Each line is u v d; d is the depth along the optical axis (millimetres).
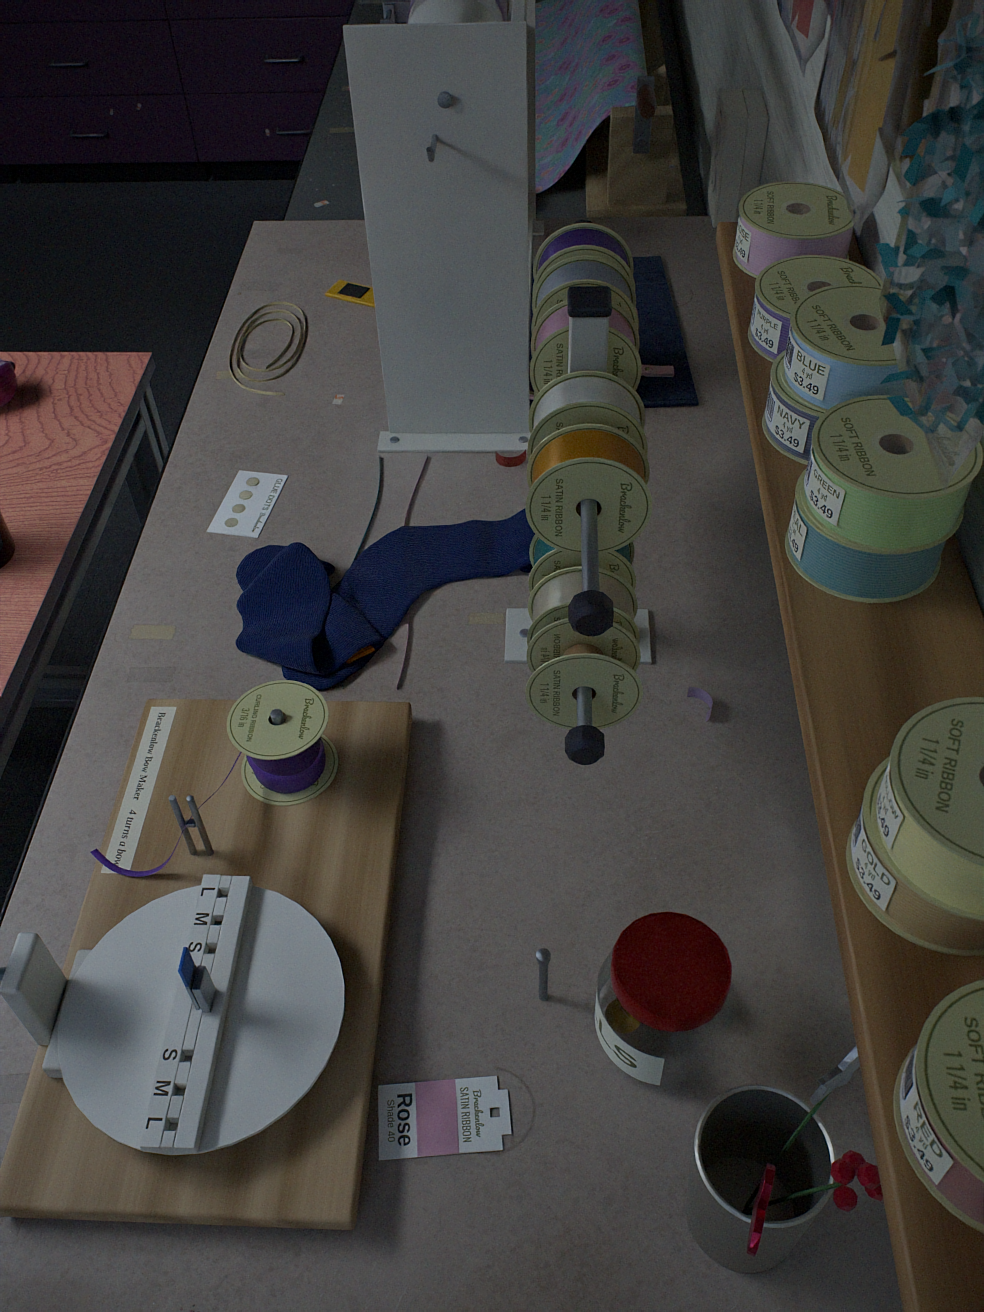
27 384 1419
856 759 514
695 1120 707
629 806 862
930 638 561
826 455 549
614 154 1551
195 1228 676
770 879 817
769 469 650
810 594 583
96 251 3260
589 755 737
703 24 1690
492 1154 698
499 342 1086
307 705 836
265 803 848
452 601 1012
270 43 3152
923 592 581
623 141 1538
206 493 1123
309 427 1188
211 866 813
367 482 1125
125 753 913
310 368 1258
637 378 820
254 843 825
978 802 416
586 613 644
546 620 796
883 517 540
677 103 1860
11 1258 668
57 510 1258
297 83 3226
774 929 791
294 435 1180
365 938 772
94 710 943
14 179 3552
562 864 831
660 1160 692
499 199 984
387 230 1009
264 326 1318
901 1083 410
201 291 3096
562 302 816
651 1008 666
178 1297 652
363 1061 715
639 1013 670
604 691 774
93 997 729
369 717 898
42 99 3291
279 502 1110
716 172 1223
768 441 667
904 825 423
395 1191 685
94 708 945
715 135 1225
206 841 806
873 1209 669
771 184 802
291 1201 662
